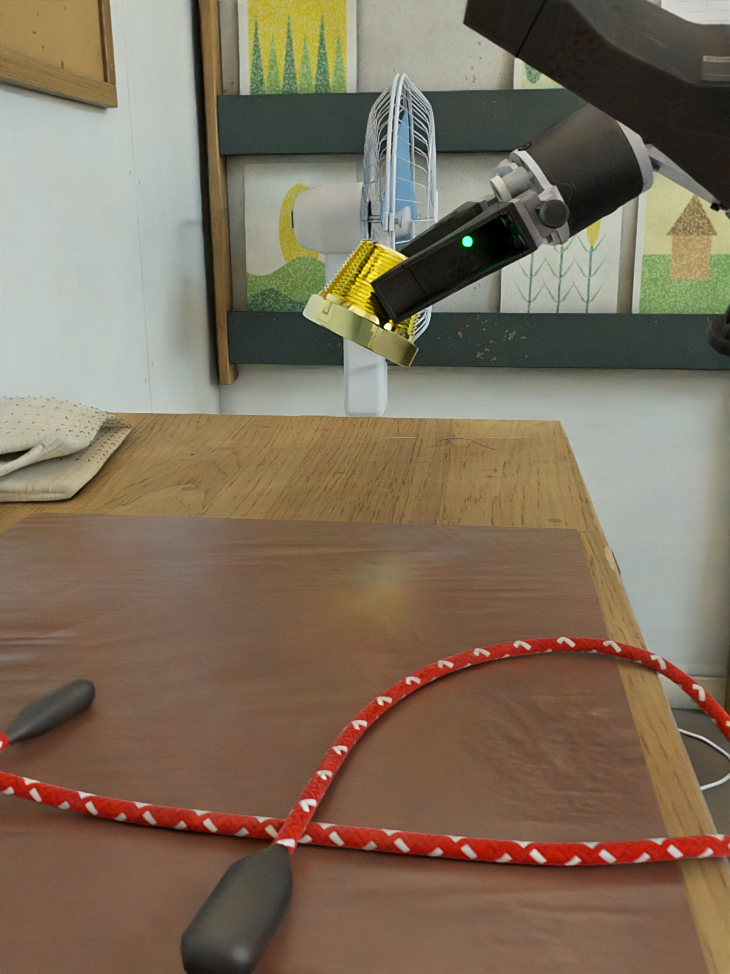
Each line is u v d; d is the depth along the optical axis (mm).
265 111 1681
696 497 1852
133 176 1403
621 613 366
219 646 339
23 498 508
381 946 201
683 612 1922
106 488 534
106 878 222
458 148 1661
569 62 198
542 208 435
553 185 492
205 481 546
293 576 402
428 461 585
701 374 1766
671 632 1938
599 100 203
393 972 194
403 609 368
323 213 1436
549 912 211
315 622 358
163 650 336
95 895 217
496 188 473
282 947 201
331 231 1444
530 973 194
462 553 427
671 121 204
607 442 1841
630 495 1866
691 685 314
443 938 203
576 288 1733
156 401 1531
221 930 188
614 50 194
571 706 297
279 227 1770
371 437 646
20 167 1057
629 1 206
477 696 303
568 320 1723
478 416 1856
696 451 1826
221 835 237
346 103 1662
